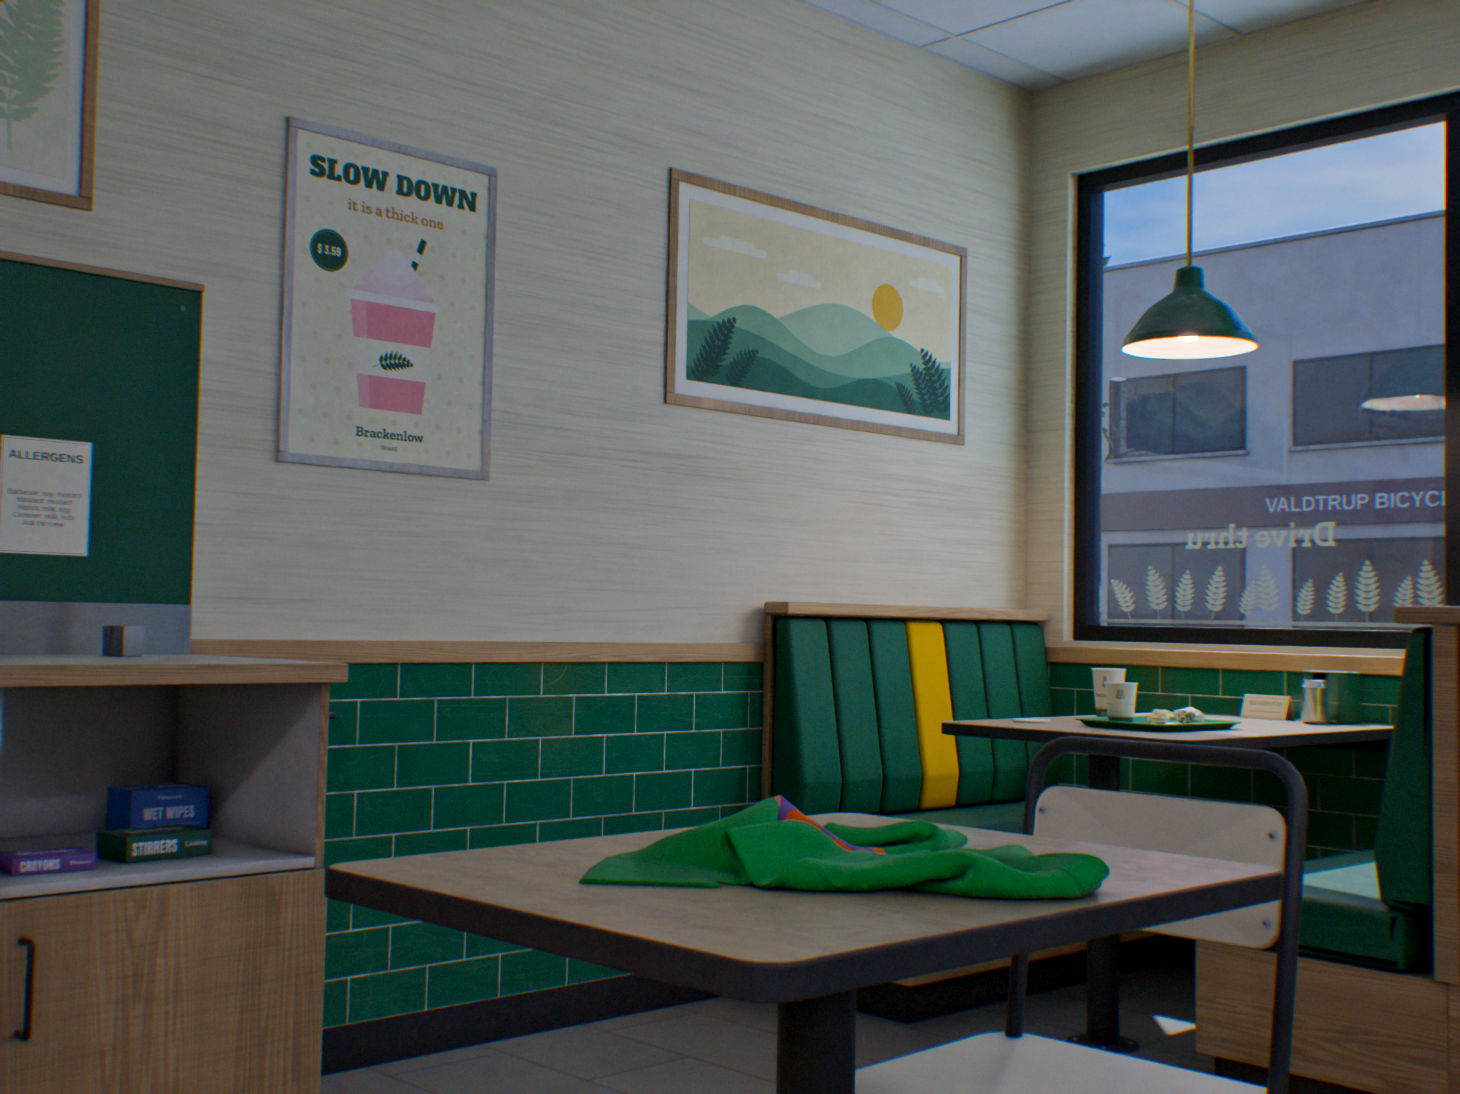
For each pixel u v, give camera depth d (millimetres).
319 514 3596
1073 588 5283
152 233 3354
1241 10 4698
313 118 3612
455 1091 3460
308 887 2883
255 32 3523
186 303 3379
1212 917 1983
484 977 3855
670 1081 3562
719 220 4445
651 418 4264
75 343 3221
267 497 3513
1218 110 4943
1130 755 2096
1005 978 4391
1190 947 4857
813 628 4520
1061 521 5269
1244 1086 1925
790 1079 1575
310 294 3591
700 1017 4140
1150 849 2061
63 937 2591
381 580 3699
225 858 2881
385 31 3744
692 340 4366
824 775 4443
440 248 3826
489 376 3907
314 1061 2884
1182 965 4873
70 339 3214
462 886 1450
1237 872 1632
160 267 3364
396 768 3705
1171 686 4945
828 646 4571
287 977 2852
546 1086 3507
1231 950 3466
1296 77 4768
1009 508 5310
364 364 3679
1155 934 4840
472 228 3889
